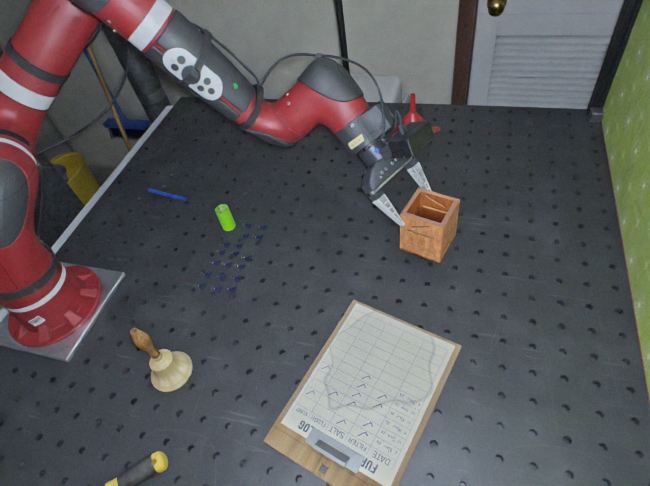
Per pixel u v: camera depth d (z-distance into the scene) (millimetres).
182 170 1276
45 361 925
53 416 843
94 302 980
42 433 824
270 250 1034
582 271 881
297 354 854
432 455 707
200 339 907
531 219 983
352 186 1132
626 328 794
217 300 963
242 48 1922
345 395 786
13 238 777
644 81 891
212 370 858
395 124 745
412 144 731
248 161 1259
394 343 836
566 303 842
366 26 1701
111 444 792
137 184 1265
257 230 1081
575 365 765
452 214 835
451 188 1078
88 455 785
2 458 813
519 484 664
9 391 891
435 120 1269
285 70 1948
